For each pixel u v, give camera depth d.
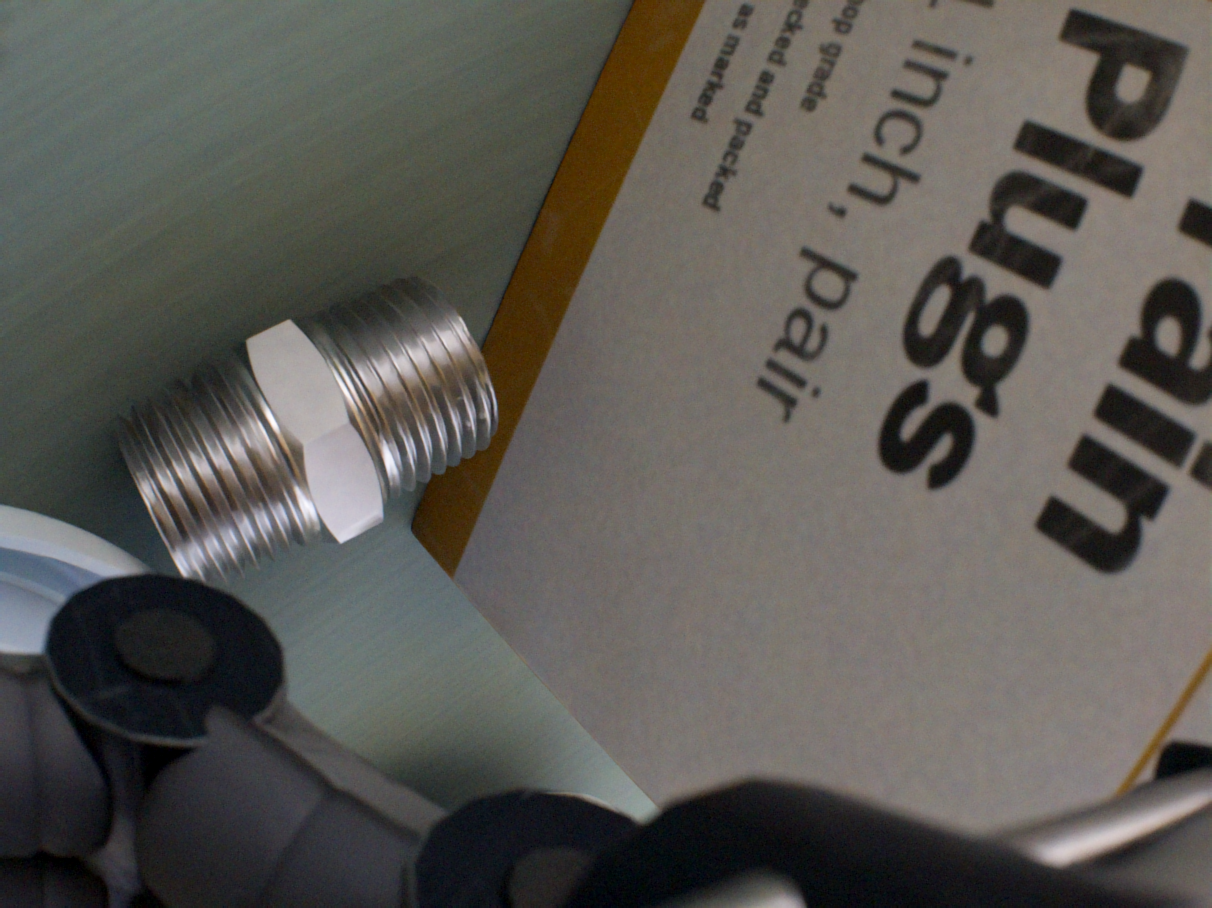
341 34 0.094
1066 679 0.069
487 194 0.114
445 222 0.113
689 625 0.096
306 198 0.101
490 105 0.109
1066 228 0.072
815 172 0.091
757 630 0.090
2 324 0.087
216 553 0.091
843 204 0.088
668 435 0.101
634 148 0.108
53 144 0.082
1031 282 0.074
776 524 0.090
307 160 0.099
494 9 0.103
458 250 0.116
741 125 0.098
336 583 0.129
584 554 0.107
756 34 0.097
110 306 0.093
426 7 0.098
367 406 0.094
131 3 0.079
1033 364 0.074
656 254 0.104
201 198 0.094
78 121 0.082
